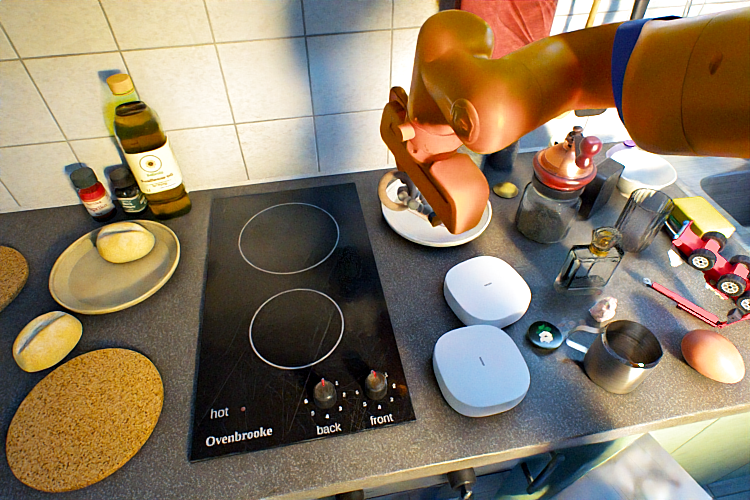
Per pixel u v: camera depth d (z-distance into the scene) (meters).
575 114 0.910
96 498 0.527
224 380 0.623
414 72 0.454
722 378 0.594
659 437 0.795
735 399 0.602
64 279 0.751
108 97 0.766
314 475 0.542
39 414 0.587
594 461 0.836
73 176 0.796
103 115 0.786
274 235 0.822
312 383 0.619
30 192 0.869
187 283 0.753
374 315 0.696
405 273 0.763
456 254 0.792
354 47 0.779
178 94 0.783
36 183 0.857
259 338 0.670
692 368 0.635
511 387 0.576
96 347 0.669
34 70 0.715
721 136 0.248
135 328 0.692
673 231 0.795
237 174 0.923
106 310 0.689
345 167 0.958
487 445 0.564
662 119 0.267
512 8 0.727
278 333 0.676
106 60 0.723
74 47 0.702
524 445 0.564
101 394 0.606
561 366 0.639
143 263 0.778
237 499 0.525
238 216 0.860
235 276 0.755
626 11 0.819
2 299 0.721
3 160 0.813
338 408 0.593
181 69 0.754
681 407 0.595
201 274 0.767
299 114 0.851
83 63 0.720
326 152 0.923
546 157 0.723
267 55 0.762
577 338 0.671
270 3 0.706
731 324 0.685
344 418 0.584
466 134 0.399
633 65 0.276
